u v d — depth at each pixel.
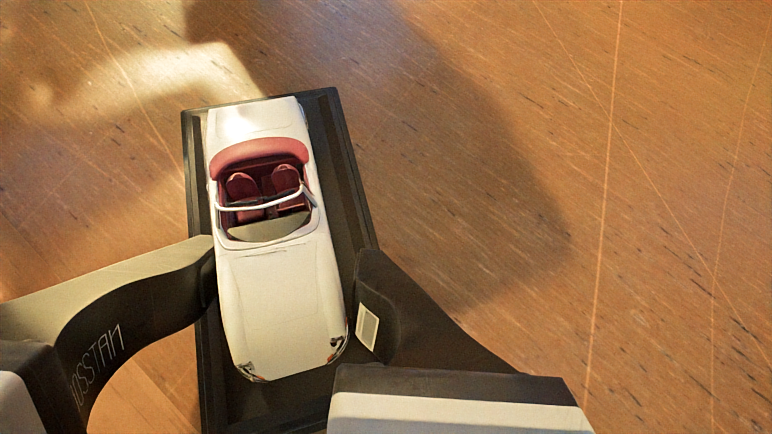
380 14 0.198
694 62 0.204
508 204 0.159
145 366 0.123
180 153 0.155
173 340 0.127
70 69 0.167
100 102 0.161
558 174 0.167
